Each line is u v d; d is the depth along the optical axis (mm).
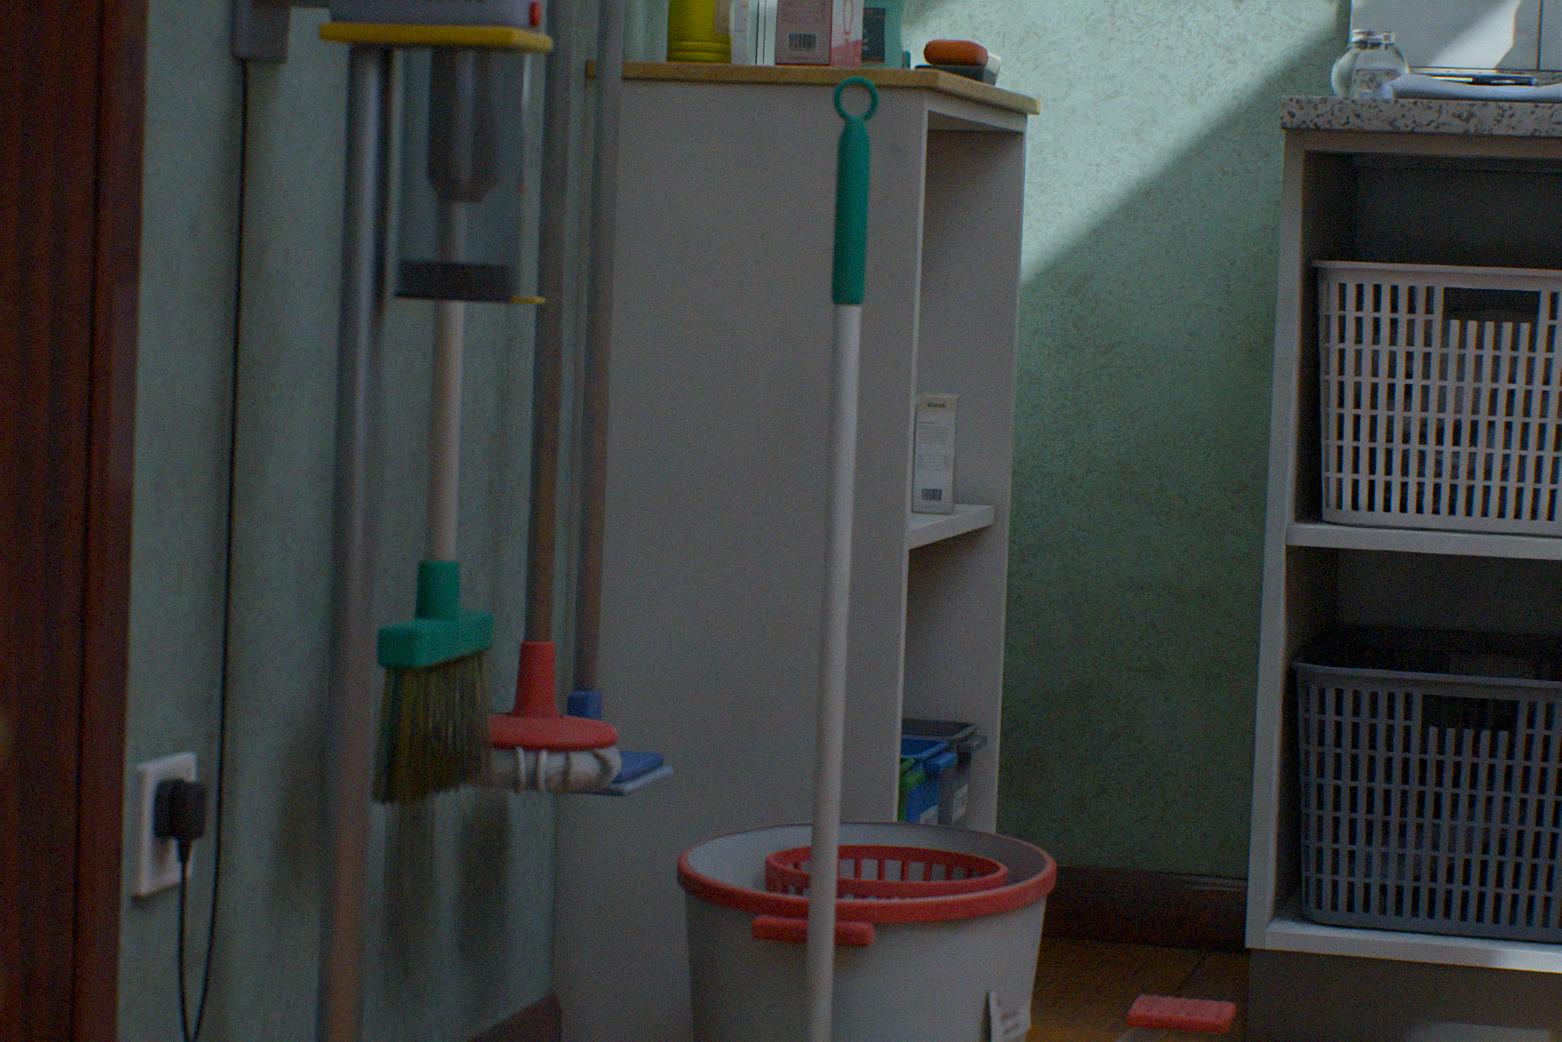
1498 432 3682
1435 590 4202
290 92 2724
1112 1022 3853
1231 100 4247
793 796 3402
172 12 2514
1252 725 4278
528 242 3278
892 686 3376
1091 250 4292
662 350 3409
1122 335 4289
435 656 2778
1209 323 4266
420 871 3094
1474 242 4173
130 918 2529
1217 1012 3137
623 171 3409
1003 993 3024
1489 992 3722
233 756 2689
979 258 3827
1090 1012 3901
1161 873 4304
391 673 2752
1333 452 3726
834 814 2807
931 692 3861
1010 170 3815
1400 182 4188
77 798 2436
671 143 3397
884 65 3526
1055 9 4288
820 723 2804
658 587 3421
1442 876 3719
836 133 3362
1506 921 3709
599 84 3172
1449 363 3686
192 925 2633
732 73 3377
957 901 2942
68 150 2412
